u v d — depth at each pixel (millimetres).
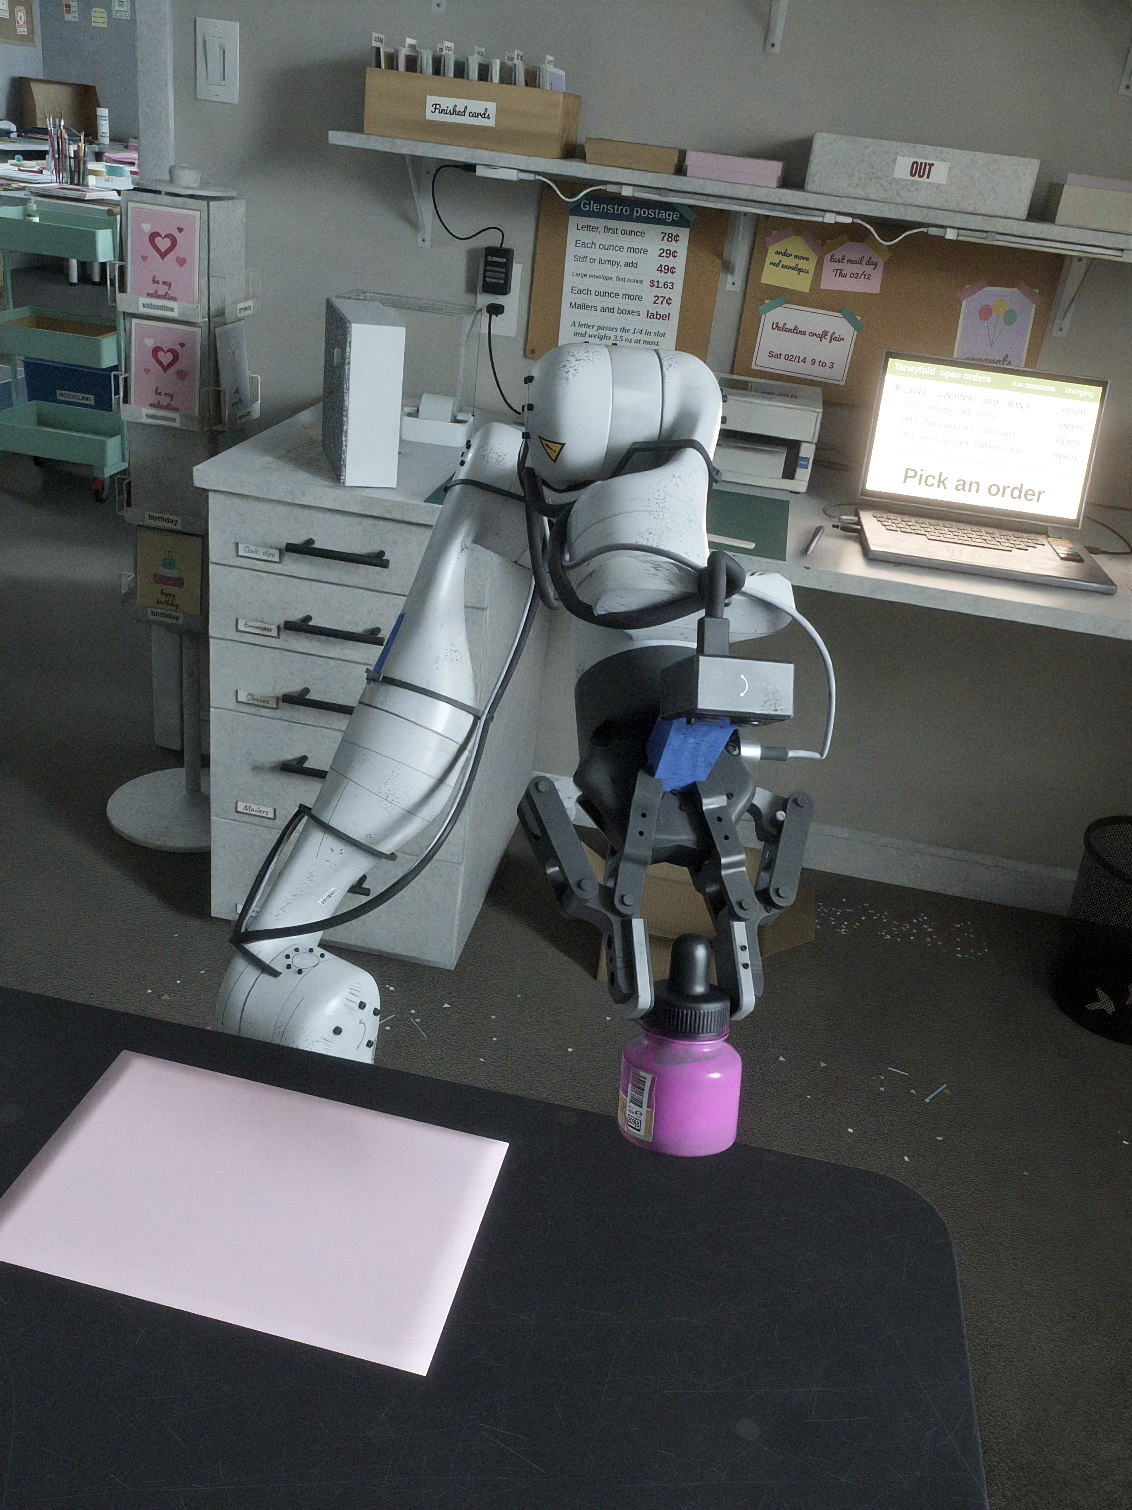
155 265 1874
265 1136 635
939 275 1966
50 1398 499
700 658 495
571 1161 644
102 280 7895
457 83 1796
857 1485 505
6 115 7566
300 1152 628
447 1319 552
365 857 958
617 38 1916
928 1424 533
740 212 1982
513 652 958
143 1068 668
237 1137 632
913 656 2234
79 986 1877
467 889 1945
